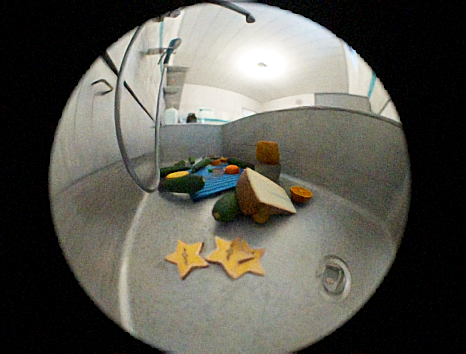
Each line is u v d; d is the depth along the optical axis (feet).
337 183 0.695
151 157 1.261
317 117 0.708
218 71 4.112
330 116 0.558
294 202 0.774
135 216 0.493
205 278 0.266
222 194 0.934
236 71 4.135
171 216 0.604
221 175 1.315
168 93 2.135
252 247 0.421
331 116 0.547
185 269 0.274
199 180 0.740
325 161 0.797
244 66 3.500
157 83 1.092
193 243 0.431
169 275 0.241
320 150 0.823
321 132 0.739
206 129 2.568
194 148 2.608
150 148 1.214
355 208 0.467
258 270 0.289
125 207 0.407
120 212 0.336
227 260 0.326
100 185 0.198
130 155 0.561
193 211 0.683
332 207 0.614
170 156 2.318
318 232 0.423
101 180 0.208
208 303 0.165
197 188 0.746
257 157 1.070
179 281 0.229
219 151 3.054
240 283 0.251
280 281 0.233
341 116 0.437
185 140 2.383
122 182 0.420
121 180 0.410
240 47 1.794
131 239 0.327
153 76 0.725
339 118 0.469
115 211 0.289
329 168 0.766
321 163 0.850
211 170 1.429
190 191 0.752
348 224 0.368
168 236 0.442
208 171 1.444
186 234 0.481
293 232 0.476
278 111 1.149
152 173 1.248
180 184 0.737
